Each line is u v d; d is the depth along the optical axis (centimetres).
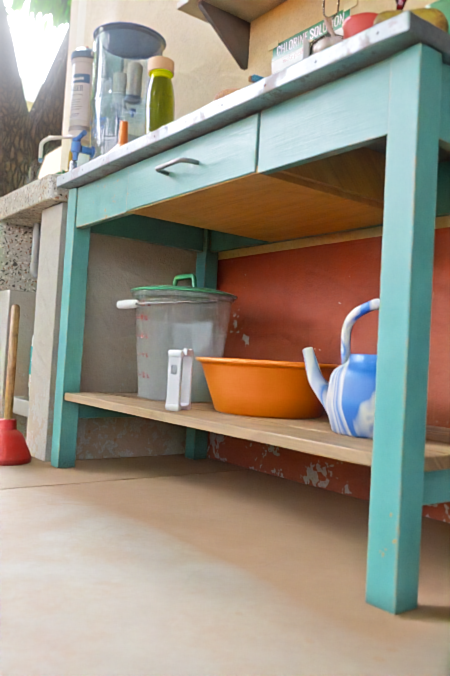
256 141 110.7
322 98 98.9
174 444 201.8
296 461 169.2
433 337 138.5
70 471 164.5
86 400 158.0
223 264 201.1
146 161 141.0
